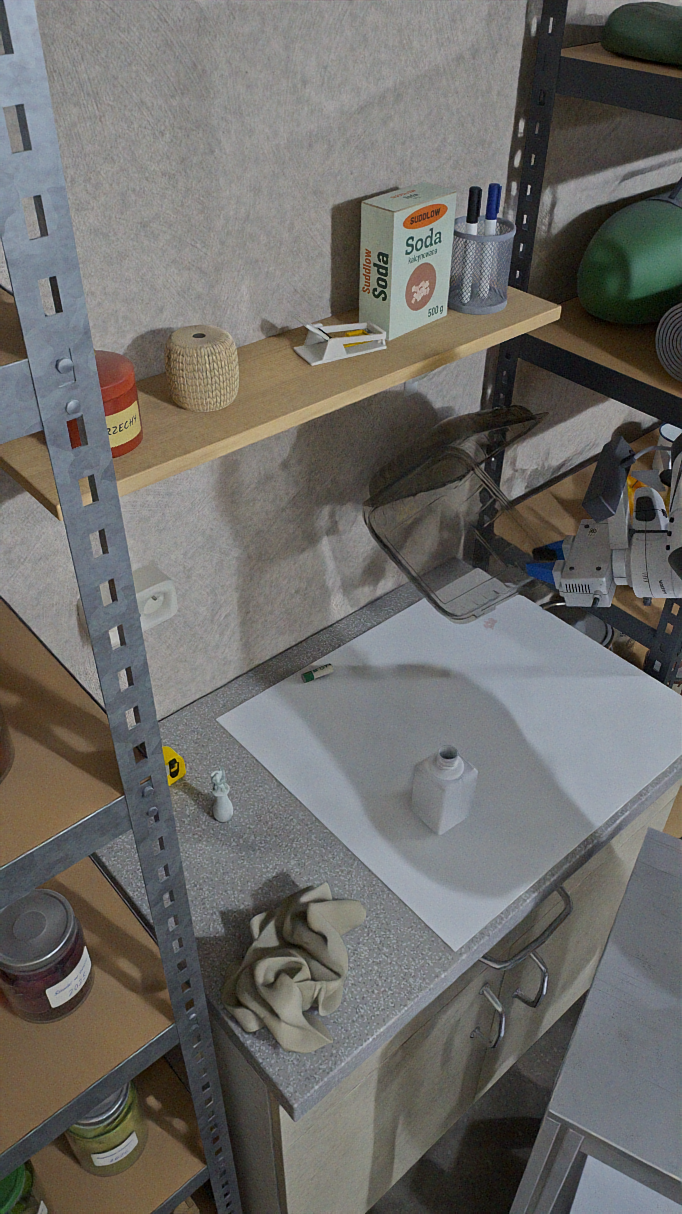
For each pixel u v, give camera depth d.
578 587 1.108
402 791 1.237
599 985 1.011
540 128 1.211
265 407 0.980
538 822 1.200
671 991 1.007
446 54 1.086
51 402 0.488
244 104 0.947
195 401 0.956
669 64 1.088
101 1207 1.134
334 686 1.388
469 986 1.234
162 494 1.133
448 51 1.086
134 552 1.150
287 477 1.265
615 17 1.094
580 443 1.753
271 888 1.125
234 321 1.075
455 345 1.102
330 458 1.304
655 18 1.064
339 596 1.483
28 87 0.405
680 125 1.461
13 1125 0.852
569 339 1.328
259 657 1.423
